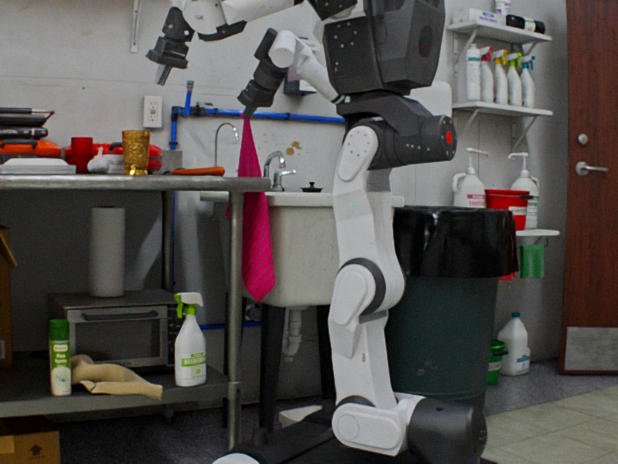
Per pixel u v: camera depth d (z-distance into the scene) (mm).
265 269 2297
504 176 3779
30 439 2082
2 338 2272
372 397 1947
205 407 3037
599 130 3556
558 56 3948
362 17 1837
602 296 3597
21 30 2573
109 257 2355
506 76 3635
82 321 2182
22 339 2651
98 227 2346
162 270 2789
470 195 3468
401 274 1997
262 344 2539
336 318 1939
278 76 2197
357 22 1848
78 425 2719
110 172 2144
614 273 3582
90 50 2713
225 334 2802
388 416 1878
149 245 2882
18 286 2634
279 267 2464
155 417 2883
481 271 2770
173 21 1968
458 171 3623
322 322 2973
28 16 2581
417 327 2834
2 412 1929
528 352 3702
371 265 1919
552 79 3930
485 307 2888
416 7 1806
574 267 3610
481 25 3389
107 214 2345
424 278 2807
